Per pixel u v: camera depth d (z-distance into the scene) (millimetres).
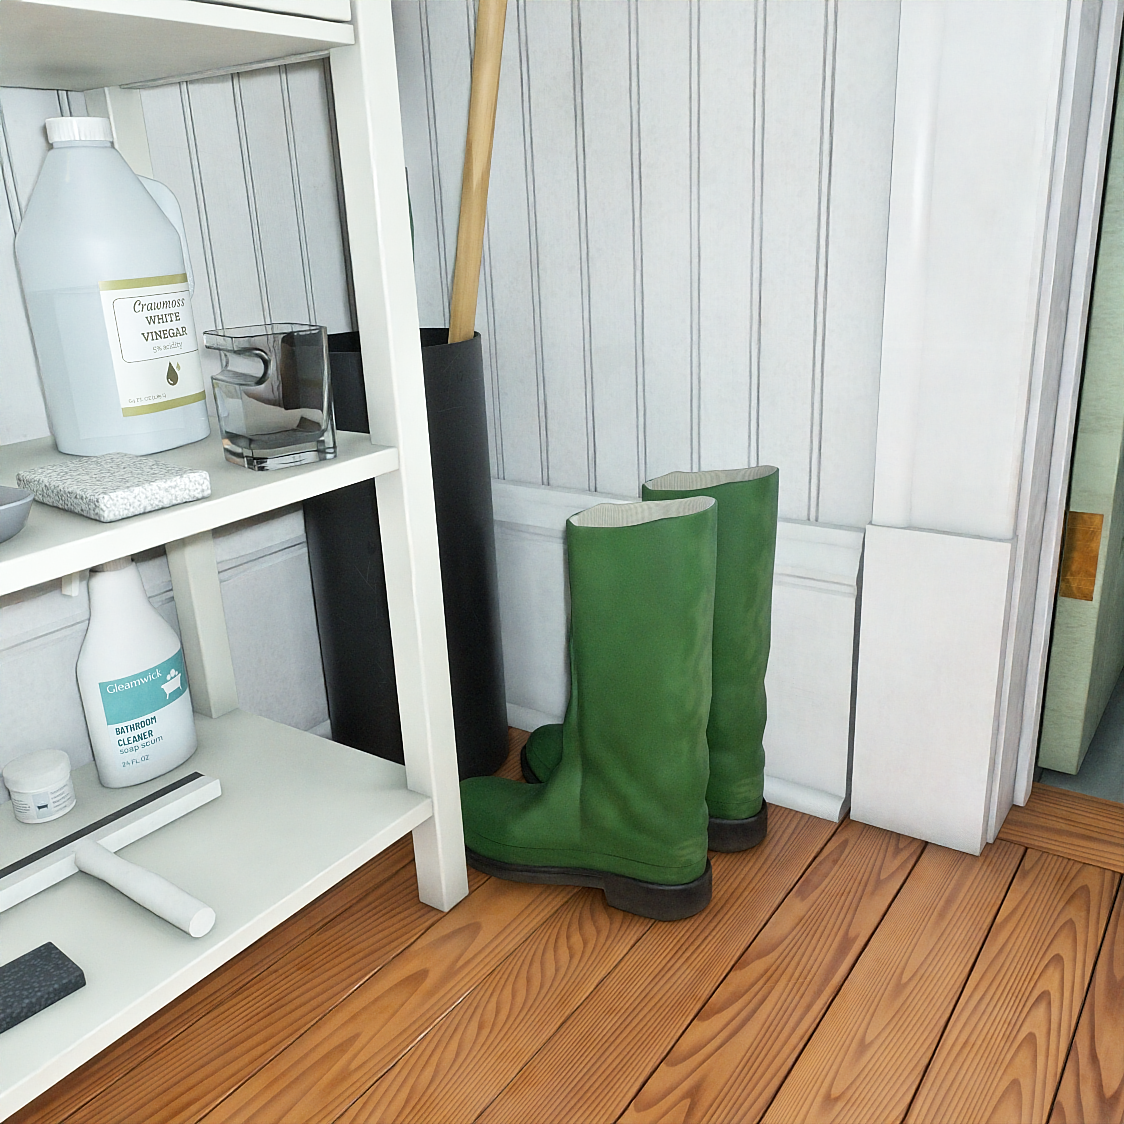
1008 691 957
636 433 1102
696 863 912
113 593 911
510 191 1103
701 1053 779
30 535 615
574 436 1149
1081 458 1010
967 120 824
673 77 965
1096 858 978
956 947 875
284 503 722
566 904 952
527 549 1207
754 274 977
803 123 911
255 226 1107
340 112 740
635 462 1114
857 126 886
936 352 890
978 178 832
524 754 1162
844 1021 803
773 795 1092
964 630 935
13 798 890
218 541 1114
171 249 809
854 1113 722
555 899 959
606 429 1122
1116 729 1212
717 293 1004
